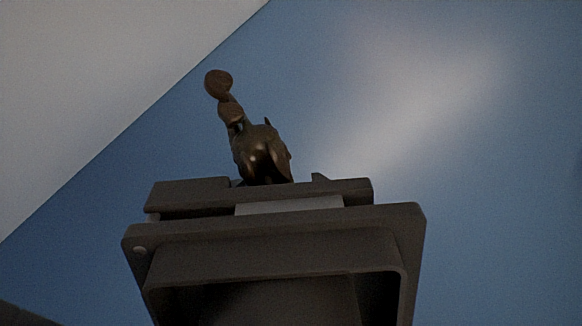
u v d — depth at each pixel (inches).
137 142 18.74
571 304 20.11
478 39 18.46
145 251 5.49
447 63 18.57
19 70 8.23
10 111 9.37
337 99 18.68
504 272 19.83
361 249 4.97
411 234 5.39
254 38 18.28
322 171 19.06
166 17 11.45
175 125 18.68
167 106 18.57
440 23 18.35
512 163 19.18
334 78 18.56
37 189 16.34
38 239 19.21
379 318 6.37
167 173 18.94
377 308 6.23
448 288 19.88
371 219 5.24
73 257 19.35
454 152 19.07
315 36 18.32
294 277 4.79
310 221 5.28
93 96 12.42
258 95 18.59
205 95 18.54
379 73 18.57
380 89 18.66
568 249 19.76
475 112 18.86
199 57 17.63
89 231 19.21
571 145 19.13
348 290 5.26
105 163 18.83
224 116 7.30
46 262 19.35
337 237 5.19
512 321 20.15
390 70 18.56
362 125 18.84
